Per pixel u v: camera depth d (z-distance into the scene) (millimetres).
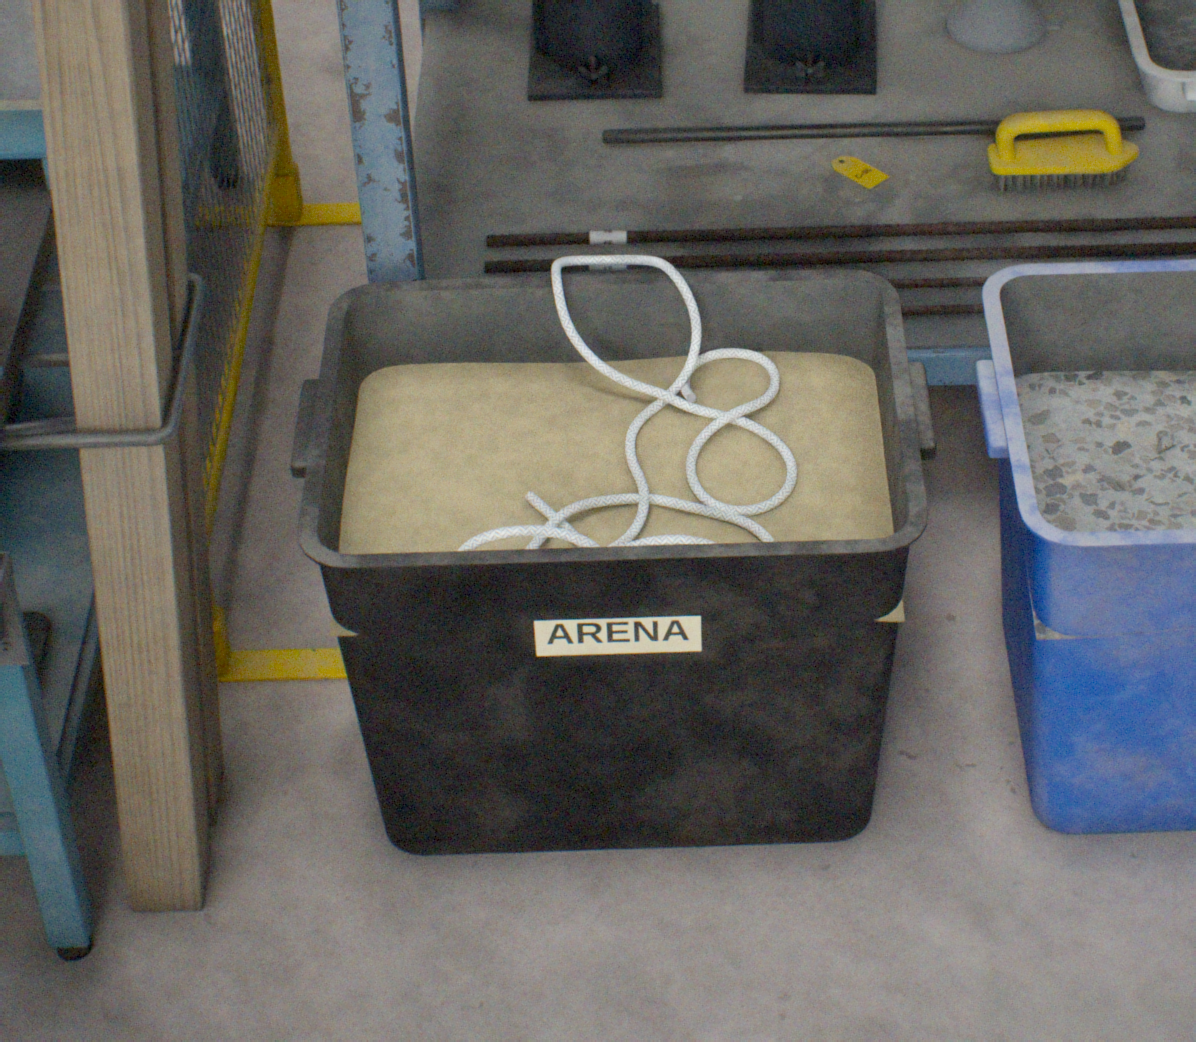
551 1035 2304
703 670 2303
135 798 2318
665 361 2524
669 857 2459
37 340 2789
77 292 1984
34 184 2229
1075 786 2428
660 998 2334
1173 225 2818
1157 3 3172
